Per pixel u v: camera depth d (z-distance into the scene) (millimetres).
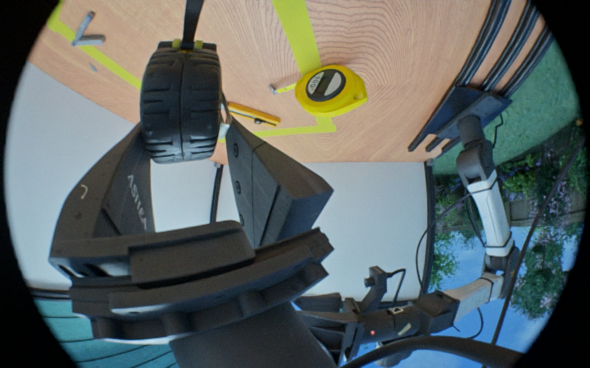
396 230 601
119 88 240
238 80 289
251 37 193
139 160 54
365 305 180
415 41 157
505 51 70
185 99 55
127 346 185
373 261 596
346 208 689
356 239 643
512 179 1876
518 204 1797
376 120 390
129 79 224
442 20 104
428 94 255
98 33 79
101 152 307
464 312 128
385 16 135
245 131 81
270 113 407
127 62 178
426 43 152
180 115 56
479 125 209
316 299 212
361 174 707
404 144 496
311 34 187
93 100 239
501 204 171
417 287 498
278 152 73
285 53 226
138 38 139
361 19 150
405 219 601
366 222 649
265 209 66
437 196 3793
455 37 117
